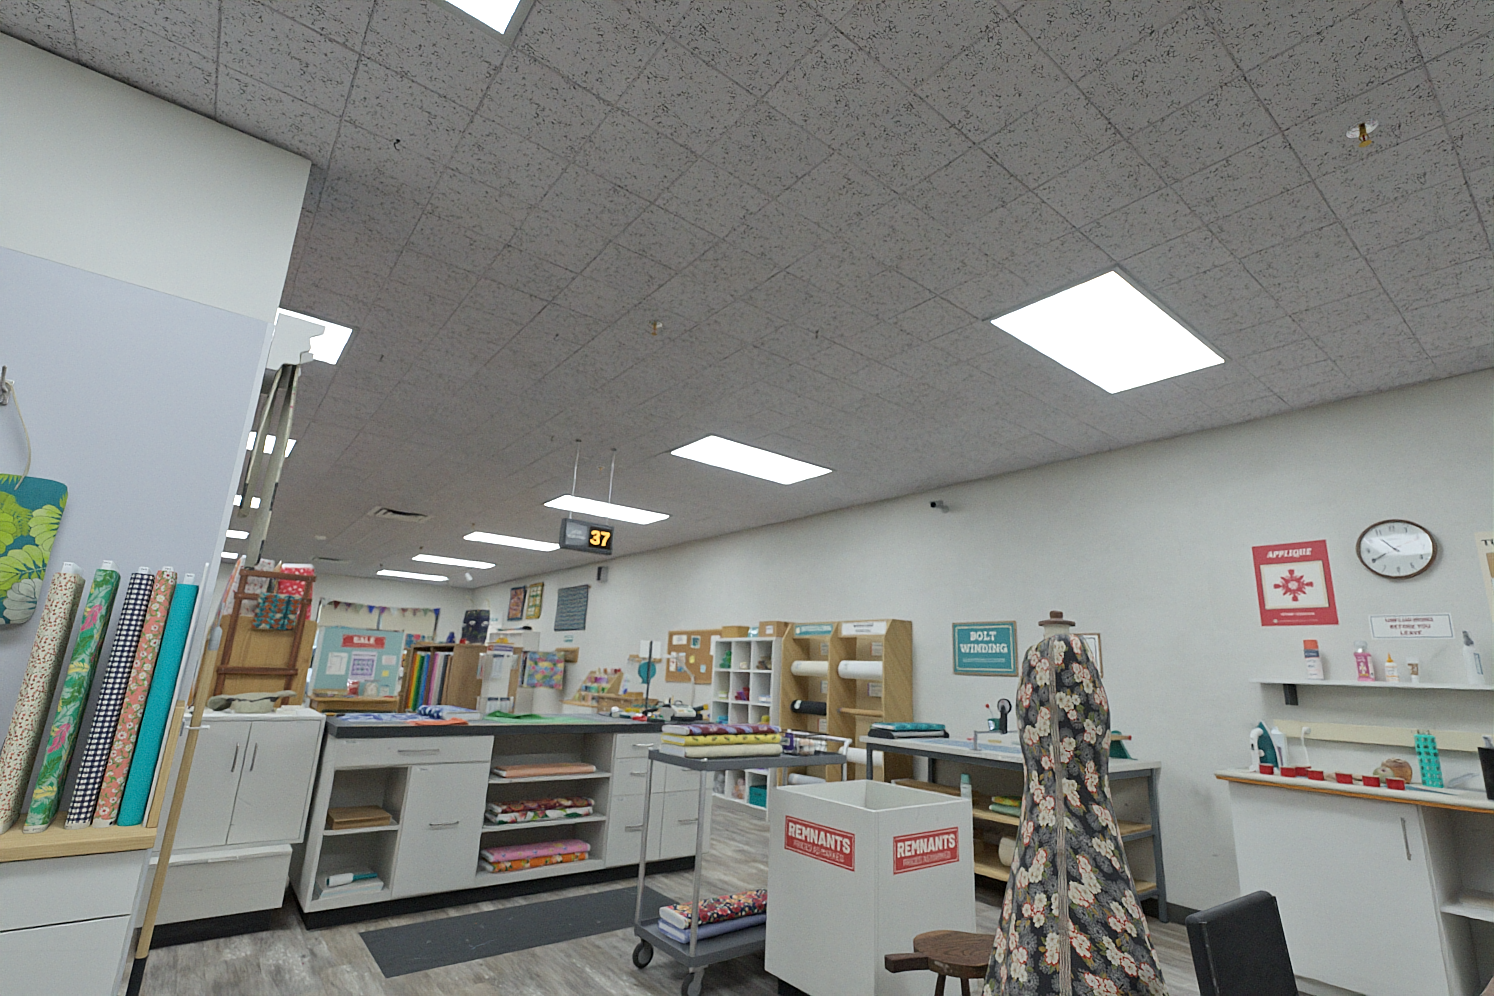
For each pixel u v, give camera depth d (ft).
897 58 5.986
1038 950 5.695
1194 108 6.366
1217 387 12.090
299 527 29.074
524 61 6.178
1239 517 13.291
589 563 35.562
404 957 9.845
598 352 11.776
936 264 8.891
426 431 16.229
